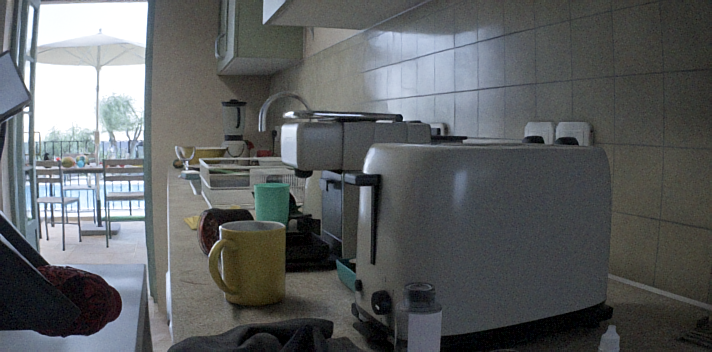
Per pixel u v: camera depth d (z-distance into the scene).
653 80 0.688
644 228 0.710
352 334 0.578
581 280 0.542
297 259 0.852
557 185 0.523
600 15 0.782
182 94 3.263
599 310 0.566
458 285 0.489
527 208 0.509
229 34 2.715
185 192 1.870
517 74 1.007
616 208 0.767
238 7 2.459
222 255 0.677
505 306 0.506
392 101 1.581
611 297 0.675
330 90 2.162
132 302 0.601
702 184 0.611
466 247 0.488
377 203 0.541
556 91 0.899
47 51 5.589
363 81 1.806
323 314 0.644
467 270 0.490
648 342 0.508
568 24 0.858
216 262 0.634
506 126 1.048
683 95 0.637
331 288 0.755
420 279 0.489
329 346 0.523
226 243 0.647
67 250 4.802
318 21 1.660
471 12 1.154
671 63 0.654
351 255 0.871
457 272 0.488
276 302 0.679
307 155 0.839
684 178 0.640
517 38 1.000
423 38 1.381
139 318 0.552
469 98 1.178
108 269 0.740
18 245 0.270
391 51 1.580
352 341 0.558
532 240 0.513
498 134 1.075
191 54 3.263
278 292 0.680
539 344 0.533
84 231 5.540
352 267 0.780
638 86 0.717
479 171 0.491
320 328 0.554
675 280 0.649
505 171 0.500
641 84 0.711
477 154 0.493
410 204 0.493
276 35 2.521
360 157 0.865
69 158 5.347
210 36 3.290
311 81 2.437
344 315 0.641
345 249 0.867
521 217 0.507
